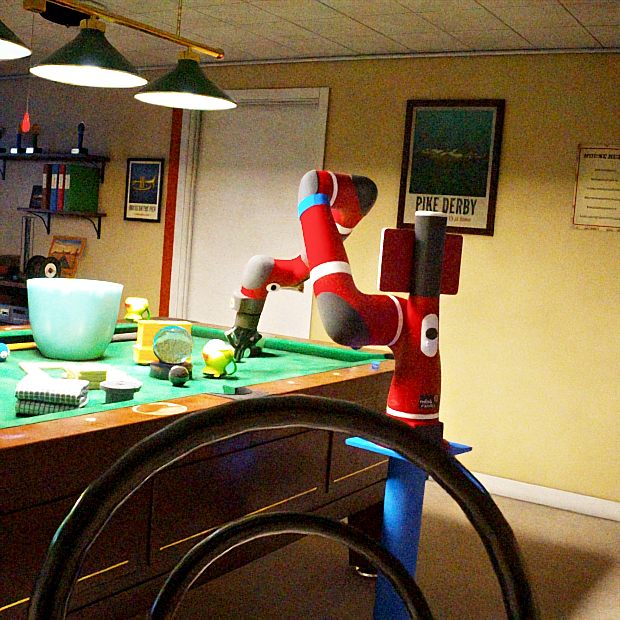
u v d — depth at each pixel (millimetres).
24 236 6025
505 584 674
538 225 4092
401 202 4449
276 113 4956
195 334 3511
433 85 4346
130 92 5439
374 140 4538
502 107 4137
